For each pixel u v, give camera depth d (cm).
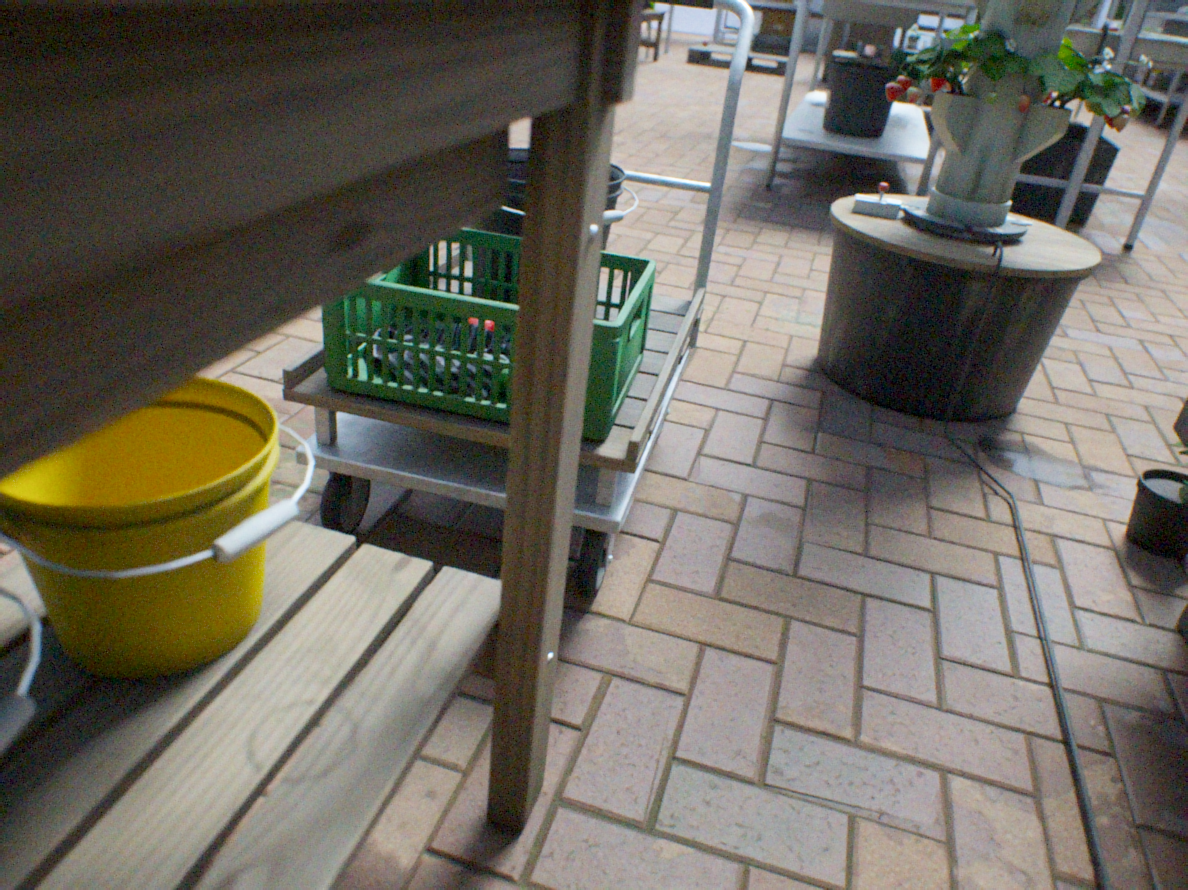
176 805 62.6
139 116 23.5
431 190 51.2
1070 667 128.9
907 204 203.8
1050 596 144.0
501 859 92.5
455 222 55.5
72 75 21.2
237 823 63.5
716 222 163.0
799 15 356.1
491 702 112.0
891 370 196.2
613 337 108.7
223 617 73.2
